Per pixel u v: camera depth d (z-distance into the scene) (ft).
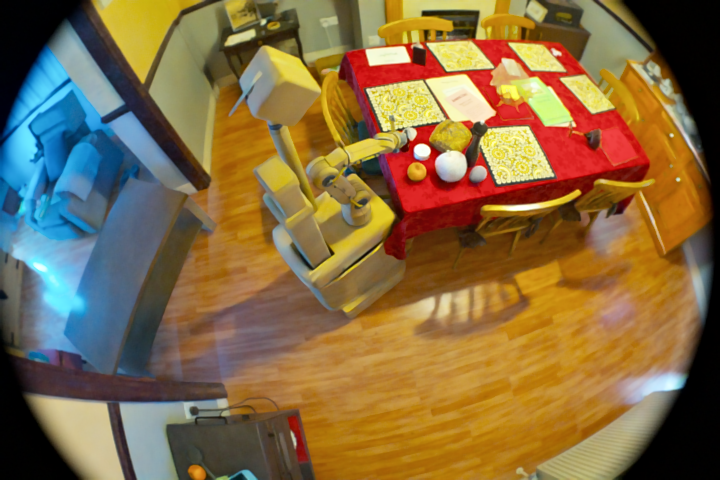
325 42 8.401
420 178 3.950
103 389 2.467
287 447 3.945
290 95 2.235
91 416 2.146
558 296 5.610
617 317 5.201
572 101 4.514
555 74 4.822
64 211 5.872
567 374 4.964
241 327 6.014
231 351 5.837
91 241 7.260
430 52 5.146
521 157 4.087
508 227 4.779
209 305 6.242
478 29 7.218
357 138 5.696
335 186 3.209
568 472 3.083
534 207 3.439
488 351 5.402
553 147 4.135
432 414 5.070
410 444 4.883
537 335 5.379
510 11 6.580
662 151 4.728
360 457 4.864
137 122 4.940
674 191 4.624
